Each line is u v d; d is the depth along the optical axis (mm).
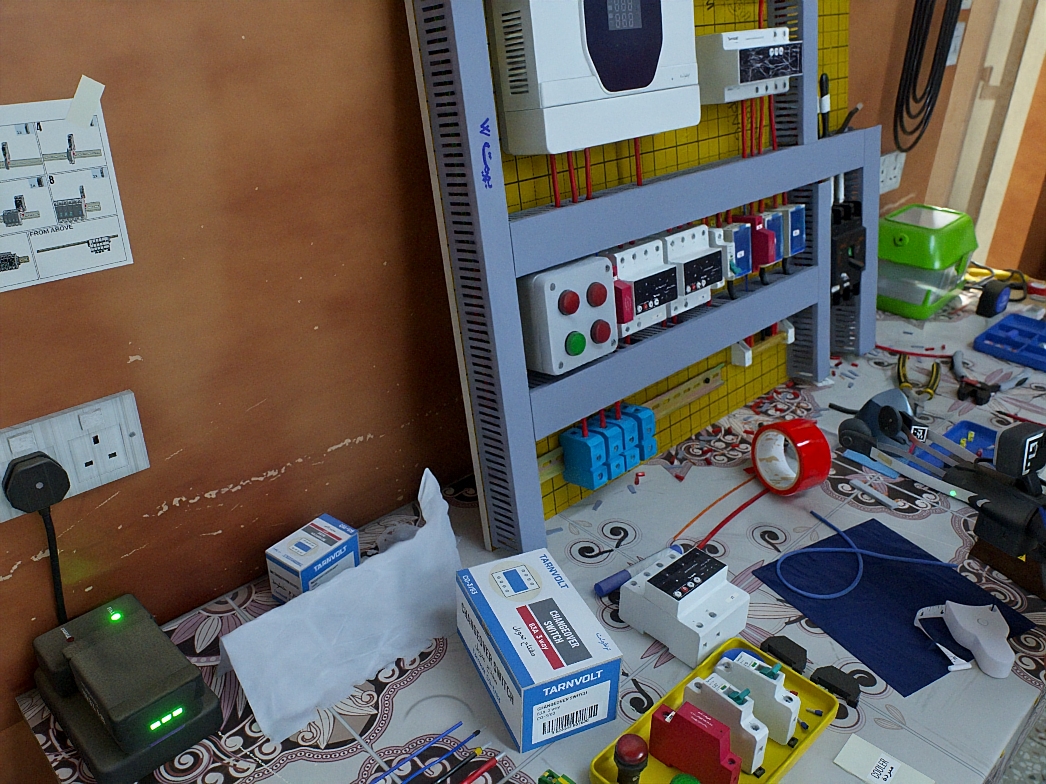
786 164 1252
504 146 951
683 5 1017
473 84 838
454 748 799
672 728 760
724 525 1113
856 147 1387
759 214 1283
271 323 913
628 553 1062
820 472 1137
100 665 757
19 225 709
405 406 1094
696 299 1170
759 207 1288
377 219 961
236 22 776
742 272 1238
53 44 682
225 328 877
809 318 1452
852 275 1437
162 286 814
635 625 943
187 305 839
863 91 1657
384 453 1098
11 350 740
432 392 1120
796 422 1159
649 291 1061
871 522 1126
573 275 961
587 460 1072
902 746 813
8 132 681
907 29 1695
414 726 824
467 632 896
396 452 1112
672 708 843
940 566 1048
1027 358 1545
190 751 794
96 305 777
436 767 784
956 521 1133
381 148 932
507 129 936
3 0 649
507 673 789
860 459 1263
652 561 1024
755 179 1203
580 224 976
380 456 1095
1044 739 1745
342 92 875
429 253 1032
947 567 1047
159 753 767
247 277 874
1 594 810
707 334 1188
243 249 860
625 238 1034
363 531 1092
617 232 1022
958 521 1133
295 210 885
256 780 768
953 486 917
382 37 885
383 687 866
